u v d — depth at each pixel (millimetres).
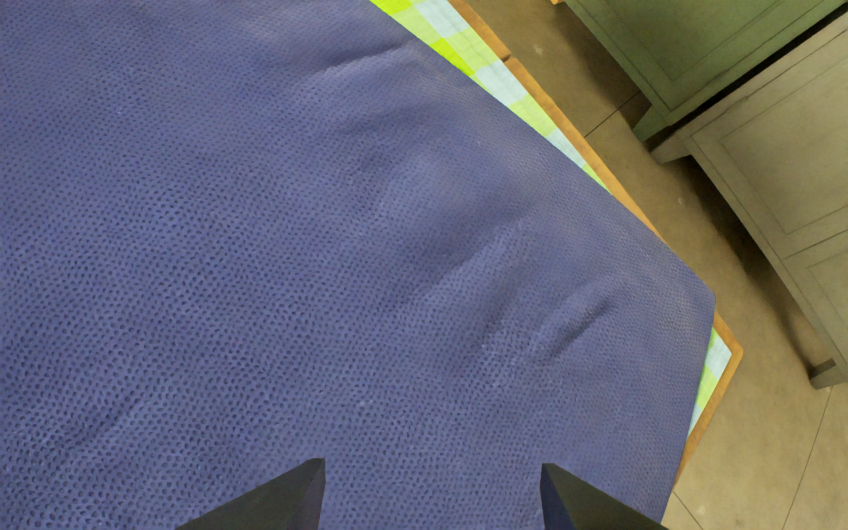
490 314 247
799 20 1187
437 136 269
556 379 251
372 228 237
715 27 1327
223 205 212
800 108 1294
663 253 313
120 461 168
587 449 245
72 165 191
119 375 176
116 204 194
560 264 275
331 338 213
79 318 176
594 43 1733
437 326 234
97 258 185
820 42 1182
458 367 232
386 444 208
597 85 1656
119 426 171
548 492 114
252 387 195
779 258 1537
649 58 1486
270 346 202
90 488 161
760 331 1617
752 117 1388
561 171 297
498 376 238
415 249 242
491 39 315
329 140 242
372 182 244
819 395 1666
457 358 233
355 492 197
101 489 162
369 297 226
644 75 1522
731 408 1446
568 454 240
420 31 291
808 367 1683
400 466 207
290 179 228
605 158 1549
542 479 121
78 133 196
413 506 204
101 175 195
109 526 160
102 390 172
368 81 262
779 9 1204
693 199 1676
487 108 290
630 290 290
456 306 241
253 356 198
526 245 269
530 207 279
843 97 1210
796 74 1258
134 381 178
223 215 211
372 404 211
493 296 251
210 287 200
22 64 193
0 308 165
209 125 221
